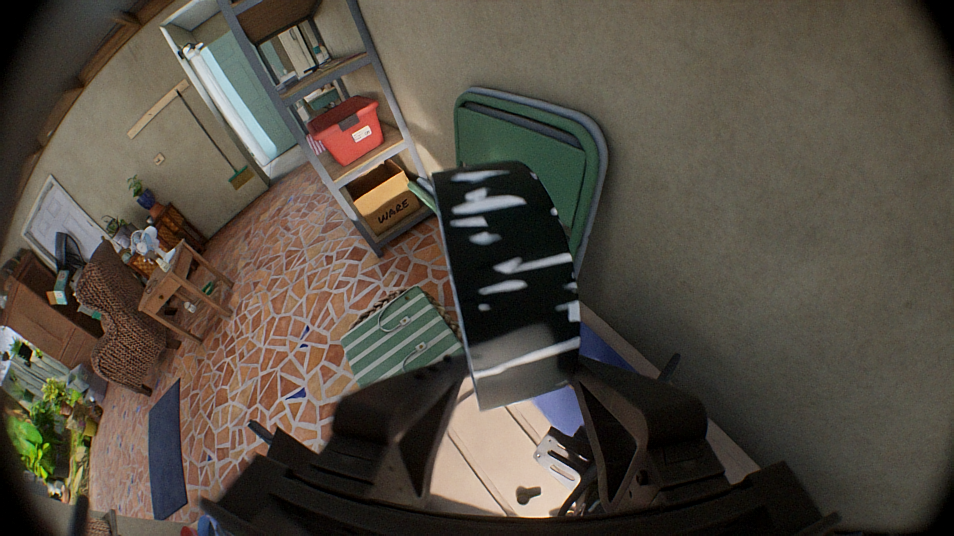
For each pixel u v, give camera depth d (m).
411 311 0.766
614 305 0.664
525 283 0.098
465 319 0.096
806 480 0.255
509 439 0.387
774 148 0.181
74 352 1.111
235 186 2.370
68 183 0.838
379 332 0.745
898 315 0.091
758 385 0.343
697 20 0.164
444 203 0.106
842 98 0.088
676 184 0.328
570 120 0.385
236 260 1.955
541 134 0.446
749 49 0.142
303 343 1.266
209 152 2.012
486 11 0.374
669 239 0.397
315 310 1.381
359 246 1.611
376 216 1.387
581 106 0.382
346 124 0.998
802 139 0.147
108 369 0.893
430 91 0.753
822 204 0.156
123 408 1.215
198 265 2.184
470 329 0.096
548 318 0.101
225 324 1.501
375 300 1.334
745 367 0.361
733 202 0.263
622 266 0.549
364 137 1.118
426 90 0.769
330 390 1.082
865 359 0.139
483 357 0.100
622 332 0.704
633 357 0.421
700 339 0.445
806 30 0.082
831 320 0.184
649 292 0.517
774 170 0.193
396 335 0.729
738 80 0.173
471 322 0.096
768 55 0.129
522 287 0.098
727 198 0.268
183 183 1.958
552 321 0.101
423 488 0.083
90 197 1.129
